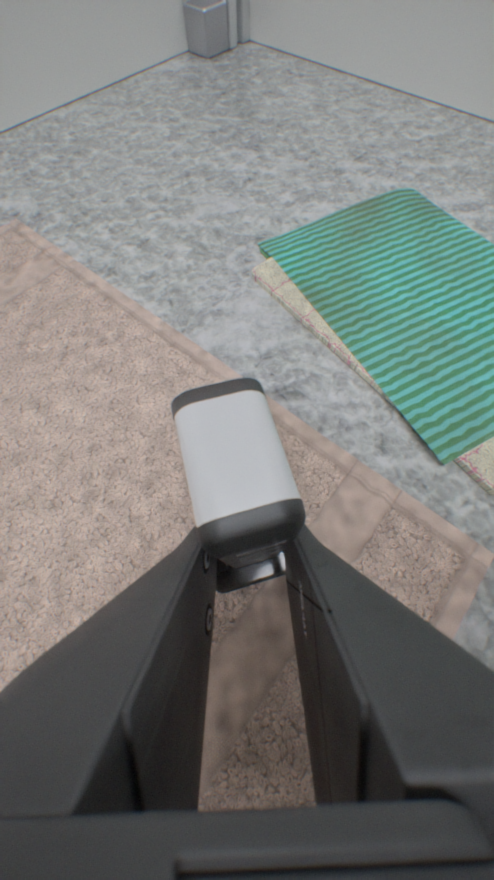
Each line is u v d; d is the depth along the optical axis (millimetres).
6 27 273
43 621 135
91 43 319
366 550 147
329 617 53
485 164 286
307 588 67
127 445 169
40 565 144
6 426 173
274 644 132
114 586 141
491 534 154
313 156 292
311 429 173
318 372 193
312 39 361
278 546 85
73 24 302
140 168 283
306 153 294
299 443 169
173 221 253
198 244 241
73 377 187
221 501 66
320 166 285
